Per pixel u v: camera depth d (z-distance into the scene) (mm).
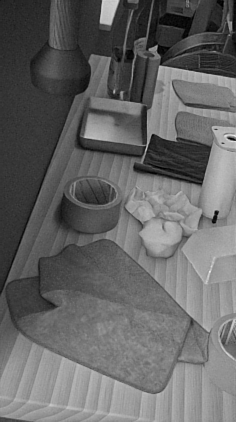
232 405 709
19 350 729
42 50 514
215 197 1008
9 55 637
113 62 1342
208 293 870
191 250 921
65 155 1139
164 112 1370
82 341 754
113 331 767
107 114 1313
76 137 1206
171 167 1153
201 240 900
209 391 721
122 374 720
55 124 1116
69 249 883
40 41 814
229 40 2552
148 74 1311
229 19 2590
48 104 984
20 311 780
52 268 847
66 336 757
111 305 796
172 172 1133
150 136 1259
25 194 894
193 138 1263
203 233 916
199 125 1327
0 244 758
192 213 995
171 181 1118
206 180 1009
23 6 669
